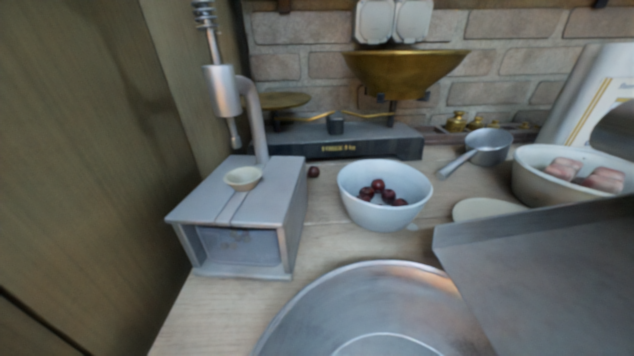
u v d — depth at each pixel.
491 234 0.143
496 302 0.114
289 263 0.197
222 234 0.252
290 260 0.198
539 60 0.511
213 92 0.159
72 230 0.133
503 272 0.127
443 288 0.150
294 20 0.443
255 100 0.218
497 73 0.522
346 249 0.240
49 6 0.126
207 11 0.141
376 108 0.546
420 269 0.153
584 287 0.113
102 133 0.154
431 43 0.481
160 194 0.211
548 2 0.455
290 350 0.133
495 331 0.104
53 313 0.121
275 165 0.251
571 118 0.364
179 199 0.240
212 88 0.158
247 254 0.227
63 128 0.130
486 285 0.122
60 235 0.126
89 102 0.146
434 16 0.452
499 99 0.552
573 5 0.460
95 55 0.152
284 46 0.468
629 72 0.315
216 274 0.209
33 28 0.118
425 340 0.158
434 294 0.154
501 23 0.466
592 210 0.137
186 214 0.178
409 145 0.405
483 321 0.108
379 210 0.227
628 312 0.101
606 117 0.129
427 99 0.373
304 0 0.430
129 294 0.171
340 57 0.483
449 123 0.492
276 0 0.426
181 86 0.254
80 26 0.143
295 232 0.219
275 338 0.123
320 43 0.467
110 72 0.163
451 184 0.350
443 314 0.153
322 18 0.444
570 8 0.462
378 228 0.251
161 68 0.220
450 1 0.444
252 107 0.221
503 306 0.112
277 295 0.197
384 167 0.319
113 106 0.164
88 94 0.146
